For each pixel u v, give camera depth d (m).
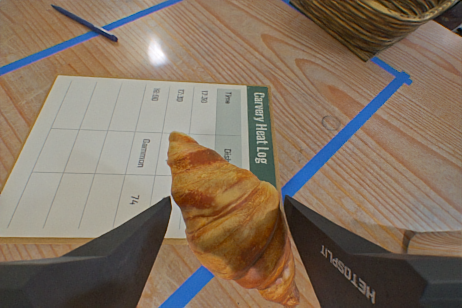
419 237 0.196
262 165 0.228
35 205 0.194
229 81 0.283
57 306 0.050
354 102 0.283
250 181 0.115
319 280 0.087
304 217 0.096
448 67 0.328
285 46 0.321
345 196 0.225
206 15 0.339
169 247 0.192
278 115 0.264
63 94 0.248
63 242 0.184
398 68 0.318
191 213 0.114
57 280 0.050
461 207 0.229
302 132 0.256
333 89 0.290
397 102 0.289
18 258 0.180
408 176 0.241
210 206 0.107
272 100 0.274
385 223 0.216
